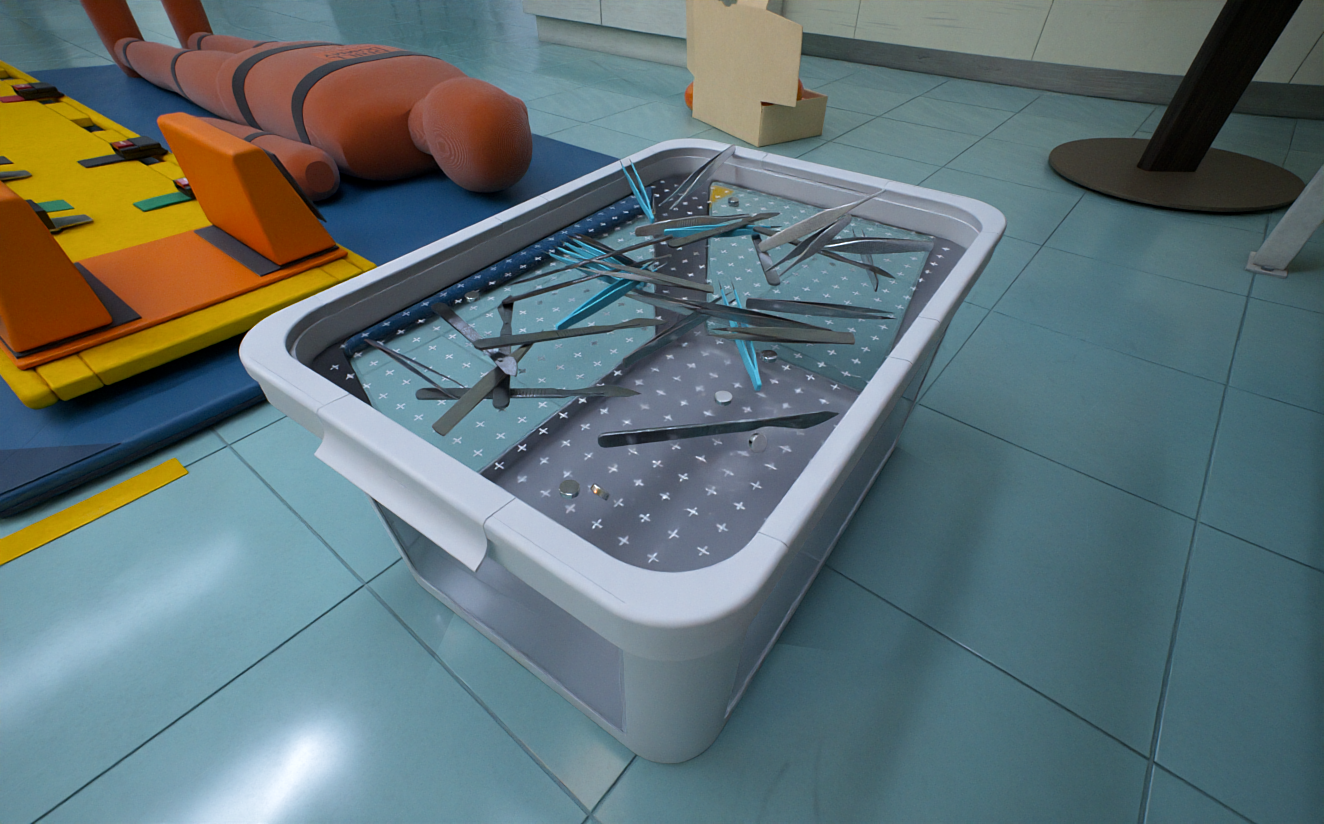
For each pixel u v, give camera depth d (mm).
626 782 454
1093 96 1935
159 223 1010
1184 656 532
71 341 736
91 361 721
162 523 636
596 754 468
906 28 2149
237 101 1378
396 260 499
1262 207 1220
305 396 367
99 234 975
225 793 450
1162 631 549
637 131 1649
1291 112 1702
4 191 661
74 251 929
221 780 456
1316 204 987
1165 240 1150
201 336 771
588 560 280
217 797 448
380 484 343
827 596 573
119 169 1189
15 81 1632
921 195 614
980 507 655
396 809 441
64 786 458
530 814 438
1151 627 552
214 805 445
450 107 1084
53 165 1194
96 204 1062
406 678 512
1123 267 1070
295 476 686
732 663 369
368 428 346
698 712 394
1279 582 590
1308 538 630
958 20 2045
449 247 523
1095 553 611
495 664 522
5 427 702
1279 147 1530
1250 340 898
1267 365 852
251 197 808
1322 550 619
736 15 1446
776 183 691
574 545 287
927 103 1877
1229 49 1226
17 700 504
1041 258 1096
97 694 505
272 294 840
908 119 1747
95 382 711
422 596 571
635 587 269
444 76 1279
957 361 856
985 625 551
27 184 1119
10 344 701
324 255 912
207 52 1507
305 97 1175
